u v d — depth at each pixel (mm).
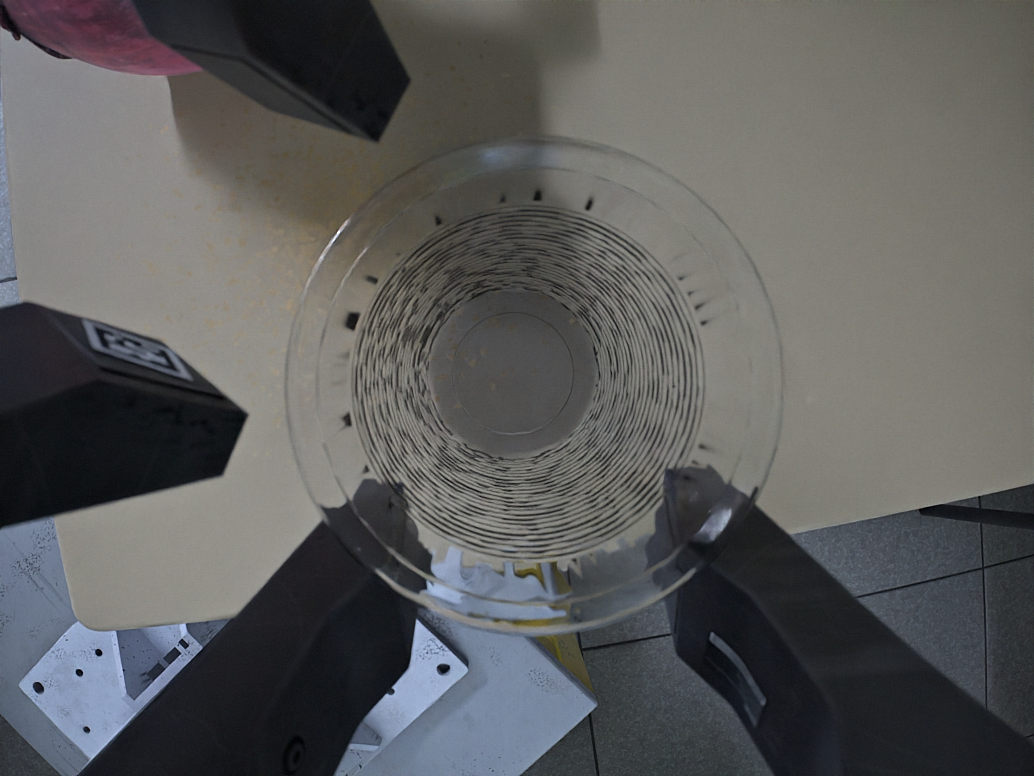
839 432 202
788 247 200
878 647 88
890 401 203
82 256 190
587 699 464
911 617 968
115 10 136
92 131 189
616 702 949
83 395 69
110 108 189
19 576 442
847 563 959
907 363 203
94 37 142
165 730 83
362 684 110
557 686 463
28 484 68
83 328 84
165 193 190
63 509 72
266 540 195
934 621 970
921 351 203
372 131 84
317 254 193
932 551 966
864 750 76
